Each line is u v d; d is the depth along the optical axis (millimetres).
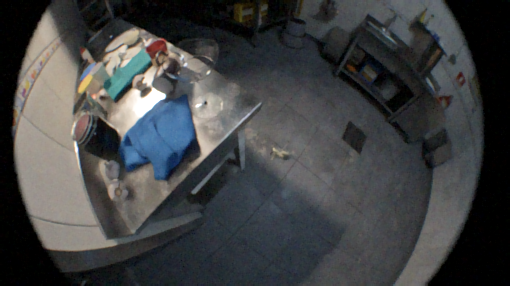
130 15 3414
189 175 325
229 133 370
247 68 1691
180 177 317
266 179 1164
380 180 1132
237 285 748
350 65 1582
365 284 574
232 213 1040
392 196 1036
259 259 872
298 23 1610
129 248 198
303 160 1237
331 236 935
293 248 911
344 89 1635
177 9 2203
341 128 1385
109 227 179
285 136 1330
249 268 833
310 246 910
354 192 1099
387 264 630
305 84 1617
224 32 2088
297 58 1829
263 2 1624
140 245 243
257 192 1118
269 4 2024
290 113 1436
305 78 1662
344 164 1220
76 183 173
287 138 1322
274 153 1260
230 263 849
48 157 94
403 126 1218
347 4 1192
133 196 284
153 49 453
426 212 748
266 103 1476
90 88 417
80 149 243
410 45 844
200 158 339
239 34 2057
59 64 207
